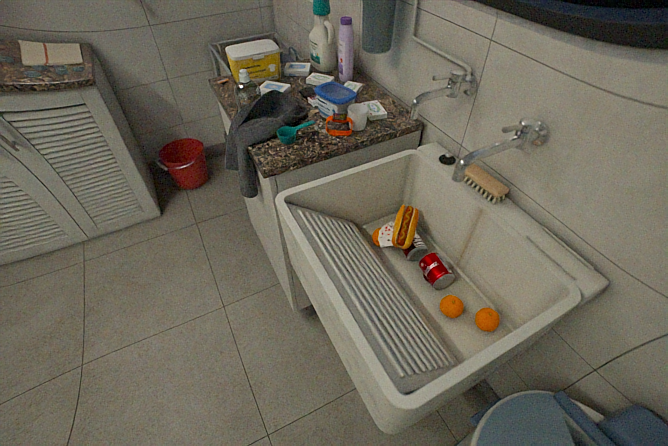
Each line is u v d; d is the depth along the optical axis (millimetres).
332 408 1338
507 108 834
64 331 1554
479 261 957
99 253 1864
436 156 1049
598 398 885
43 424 1329
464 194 930
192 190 2220
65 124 1523
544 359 999
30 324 1587
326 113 1106
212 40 1987
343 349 793
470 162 708
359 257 924
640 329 730
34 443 1299
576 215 762
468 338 898
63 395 1380
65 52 1603
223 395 1368
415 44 1047
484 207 896
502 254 872
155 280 1746
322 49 1302
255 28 2054
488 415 768
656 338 715
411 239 1011
